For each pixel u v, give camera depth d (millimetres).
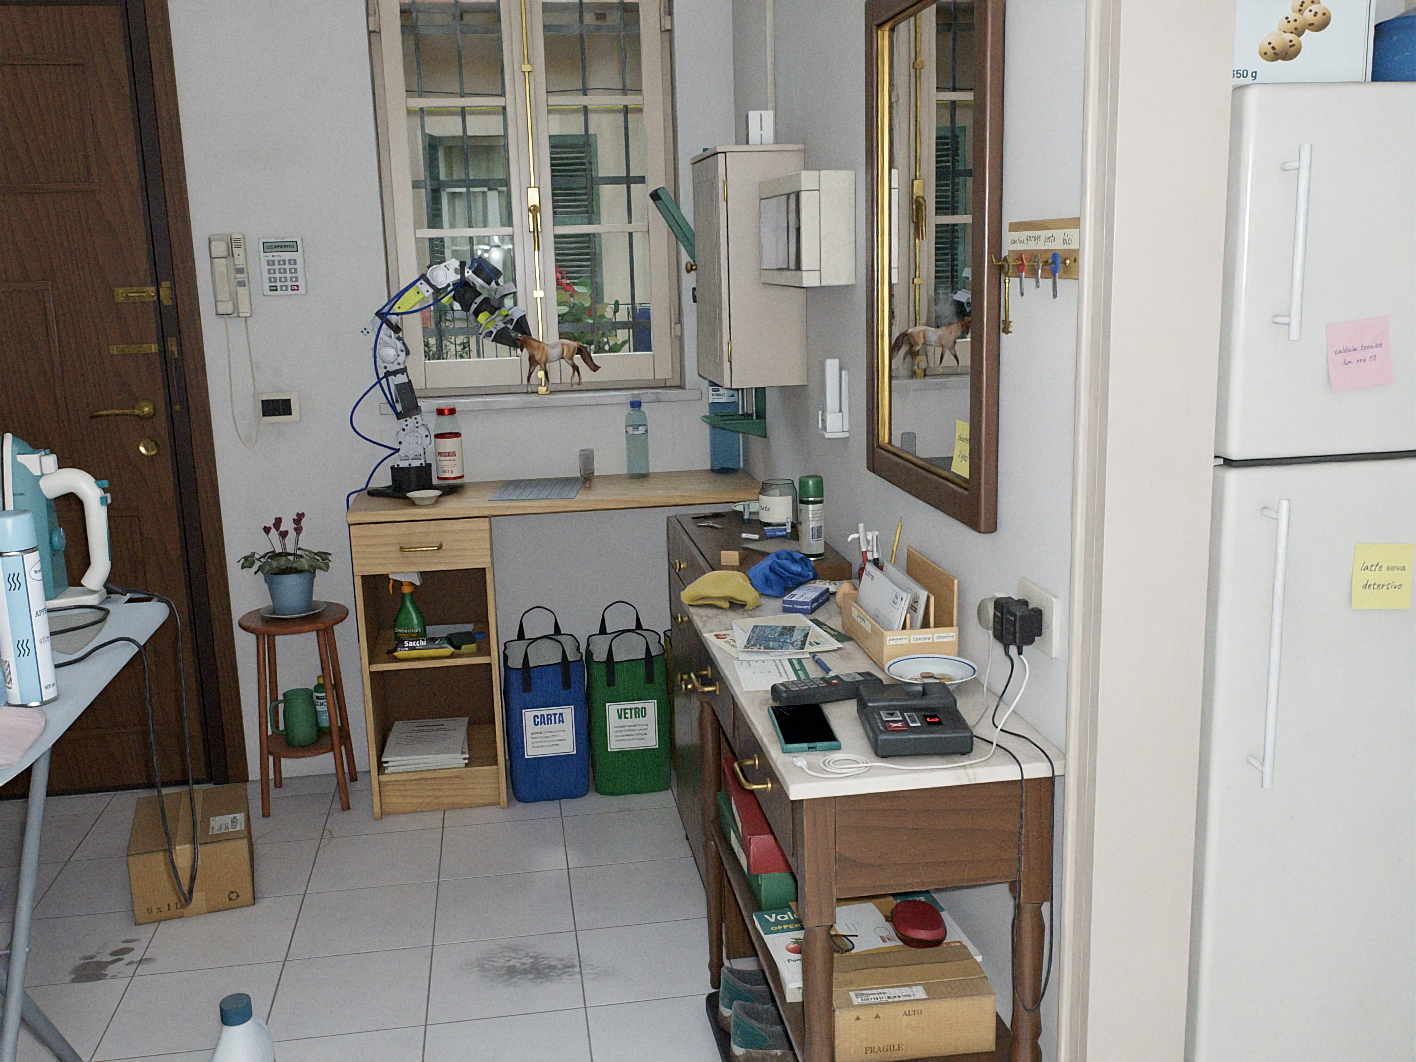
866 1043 1763
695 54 3565
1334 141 1446
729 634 2216
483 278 3421
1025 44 1659
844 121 2514
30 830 1855
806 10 2753
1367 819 1623
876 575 2136
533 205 3593
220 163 3437
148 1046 2492
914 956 1869
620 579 3819
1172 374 1470
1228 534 1522
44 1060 2457
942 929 1954
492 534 3736
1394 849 1638
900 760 1651
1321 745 1593
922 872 1661
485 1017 2556
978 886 2021
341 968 2748
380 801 3477
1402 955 1671
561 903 2997
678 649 3090
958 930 2009
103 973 2754
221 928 2929
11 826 3502
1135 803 1569
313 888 3104
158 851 2936
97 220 3406
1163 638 1532
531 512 3358
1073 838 1622
